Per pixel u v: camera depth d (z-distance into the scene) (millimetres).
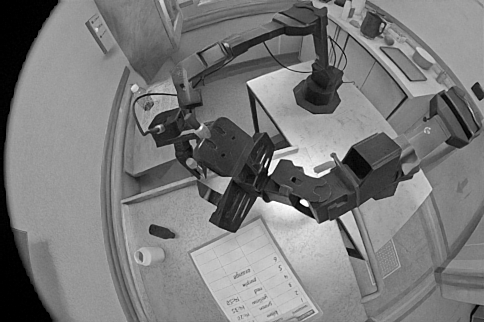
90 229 277
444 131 178
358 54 998
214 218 215
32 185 106
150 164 529
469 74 556
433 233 1256
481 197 1369
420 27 748
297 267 379
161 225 403
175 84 252
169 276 353
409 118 1056
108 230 347
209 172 430
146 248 319
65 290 103
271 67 1952
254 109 918
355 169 192
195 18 1120
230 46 272
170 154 544
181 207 424
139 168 522
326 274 372
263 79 750
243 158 167
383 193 560
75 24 172
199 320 312
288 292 352
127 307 263
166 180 888
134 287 333
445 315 841
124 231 359
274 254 387
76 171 276
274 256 385
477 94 550
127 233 365
